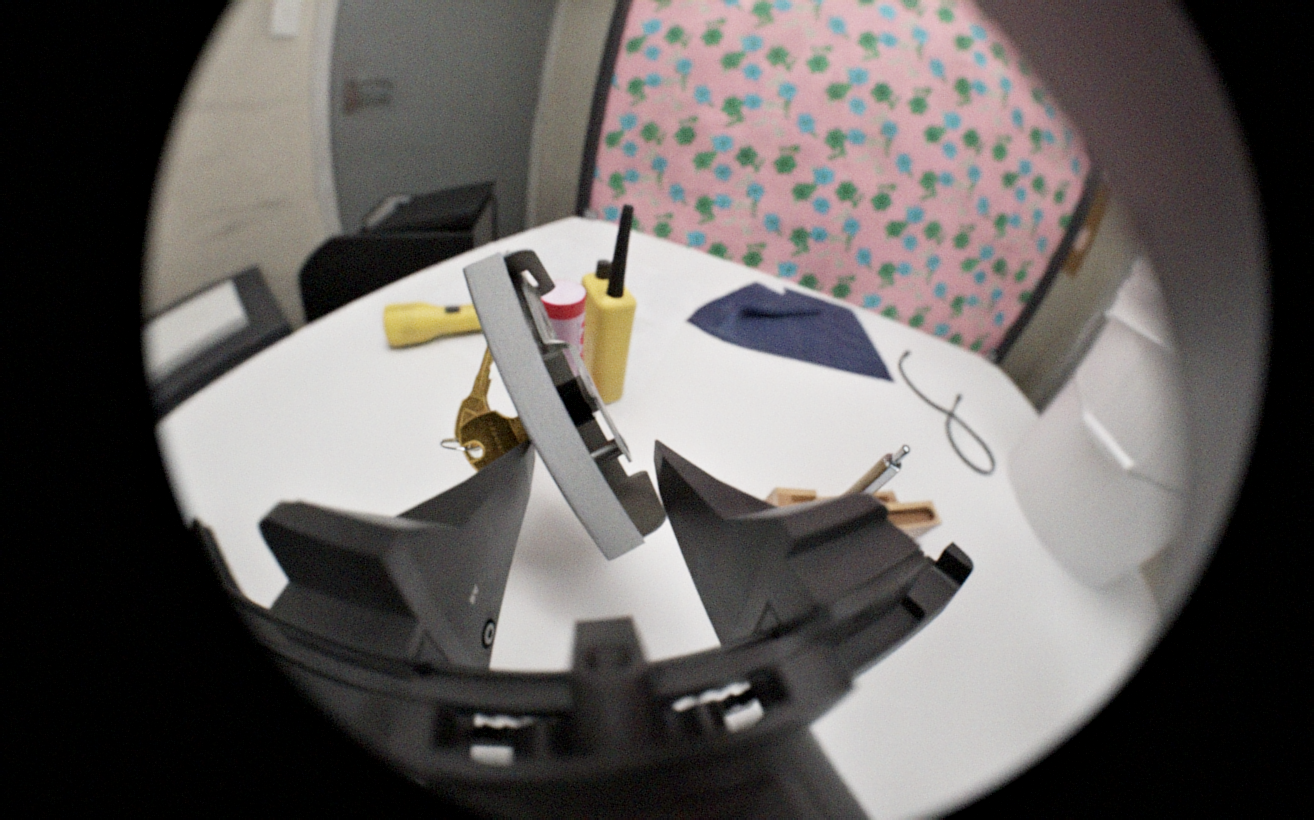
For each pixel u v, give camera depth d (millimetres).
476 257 420
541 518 161
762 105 548
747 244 688
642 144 633
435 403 199
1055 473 206
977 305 615
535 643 94
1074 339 962
